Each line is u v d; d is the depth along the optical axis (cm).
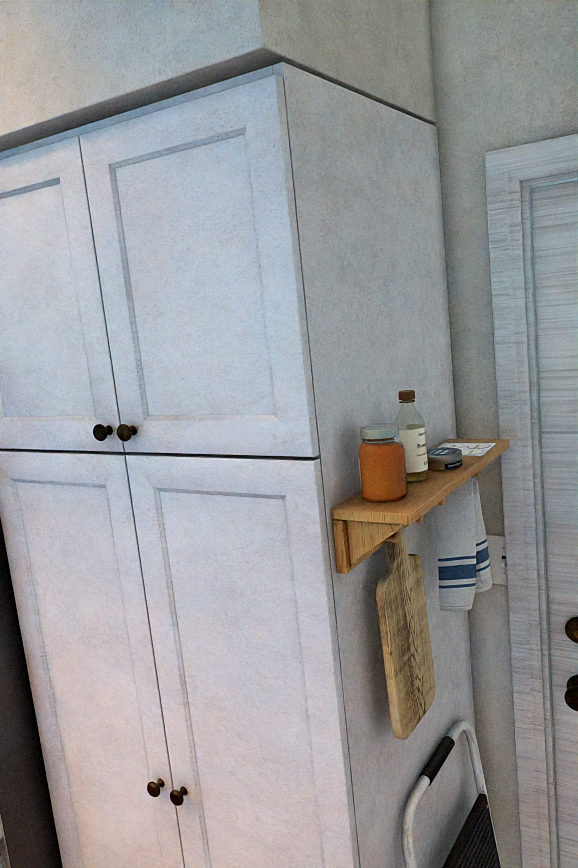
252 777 131.6
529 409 153.2
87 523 141.5
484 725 175.1
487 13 143.0
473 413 160.9
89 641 148.5
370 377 126.1
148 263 120.2
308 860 128.3
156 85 109.0
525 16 139.6
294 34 104.4
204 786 138.9
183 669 135.3
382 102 131.7
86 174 122.6
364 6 123.3
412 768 143.1
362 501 116.3
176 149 112.3
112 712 149.2
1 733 158.6
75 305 131.2
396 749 136.5
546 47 138.8
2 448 150.0
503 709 171.6
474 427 161.4
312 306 109.2
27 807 164.5
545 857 172.1
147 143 114.5
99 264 125.2
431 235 150.0
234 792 134.9
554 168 141.1
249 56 100.7
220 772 135.8
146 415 127.0
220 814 138.1
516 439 155.4
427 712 149.7
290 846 130.0
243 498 119.6
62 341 134.9
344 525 114.3
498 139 146.6
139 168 117.2
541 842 172.0
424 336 147.1
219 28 100.7
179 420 122.7
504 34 142.2
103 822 158.7
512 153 144.1
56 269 131.9
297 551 115.1
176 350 120.8
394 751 135.7
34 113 122.4
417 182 143.5
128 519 134.2
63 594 150.0
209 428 119.6
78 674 152.7
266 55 101.1
